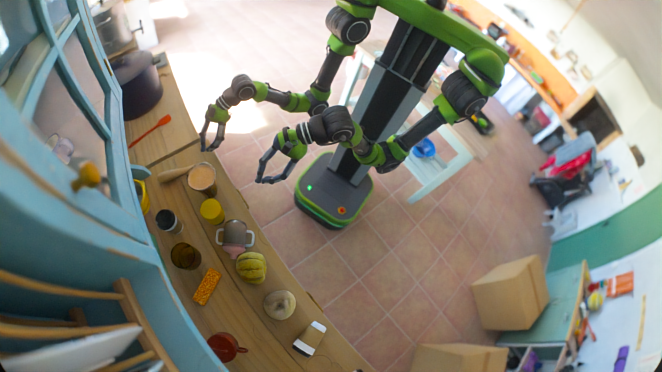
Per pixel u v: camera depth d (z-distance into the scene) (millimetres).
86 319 148
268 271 619
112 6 444
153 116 773
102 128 229
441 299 1525
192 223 627
